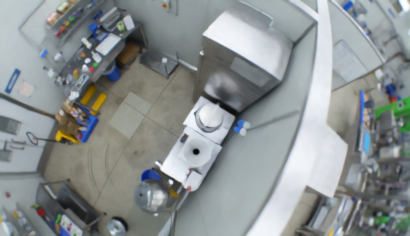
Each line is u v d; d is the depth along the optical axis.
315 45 0.854
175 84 3.018
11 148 1.112
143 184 1.744
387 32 2.653
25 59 1.030
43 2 0.813
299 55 1.116
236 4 1.298
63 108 2.179
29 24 0.807
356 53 1.605
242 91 1.599
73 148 2.438
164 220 2.370
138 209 2.361
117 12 2.119
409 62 2.185
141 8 2.004
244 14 1.257
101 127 2.637
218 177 1.475
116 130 2.667
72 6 1.203
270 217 0.530
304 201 2.718
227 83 1.624
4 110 0.875
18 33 0.698
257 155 0.965
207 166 1.807
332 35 1.732
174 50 2.793
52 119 2.114
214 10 1.513
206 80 1.822
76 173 2.324
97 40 2.092
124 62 2.817
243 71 1.283
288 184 0.574
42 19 0.979
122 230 2.074
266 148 0.900
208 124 1.893
